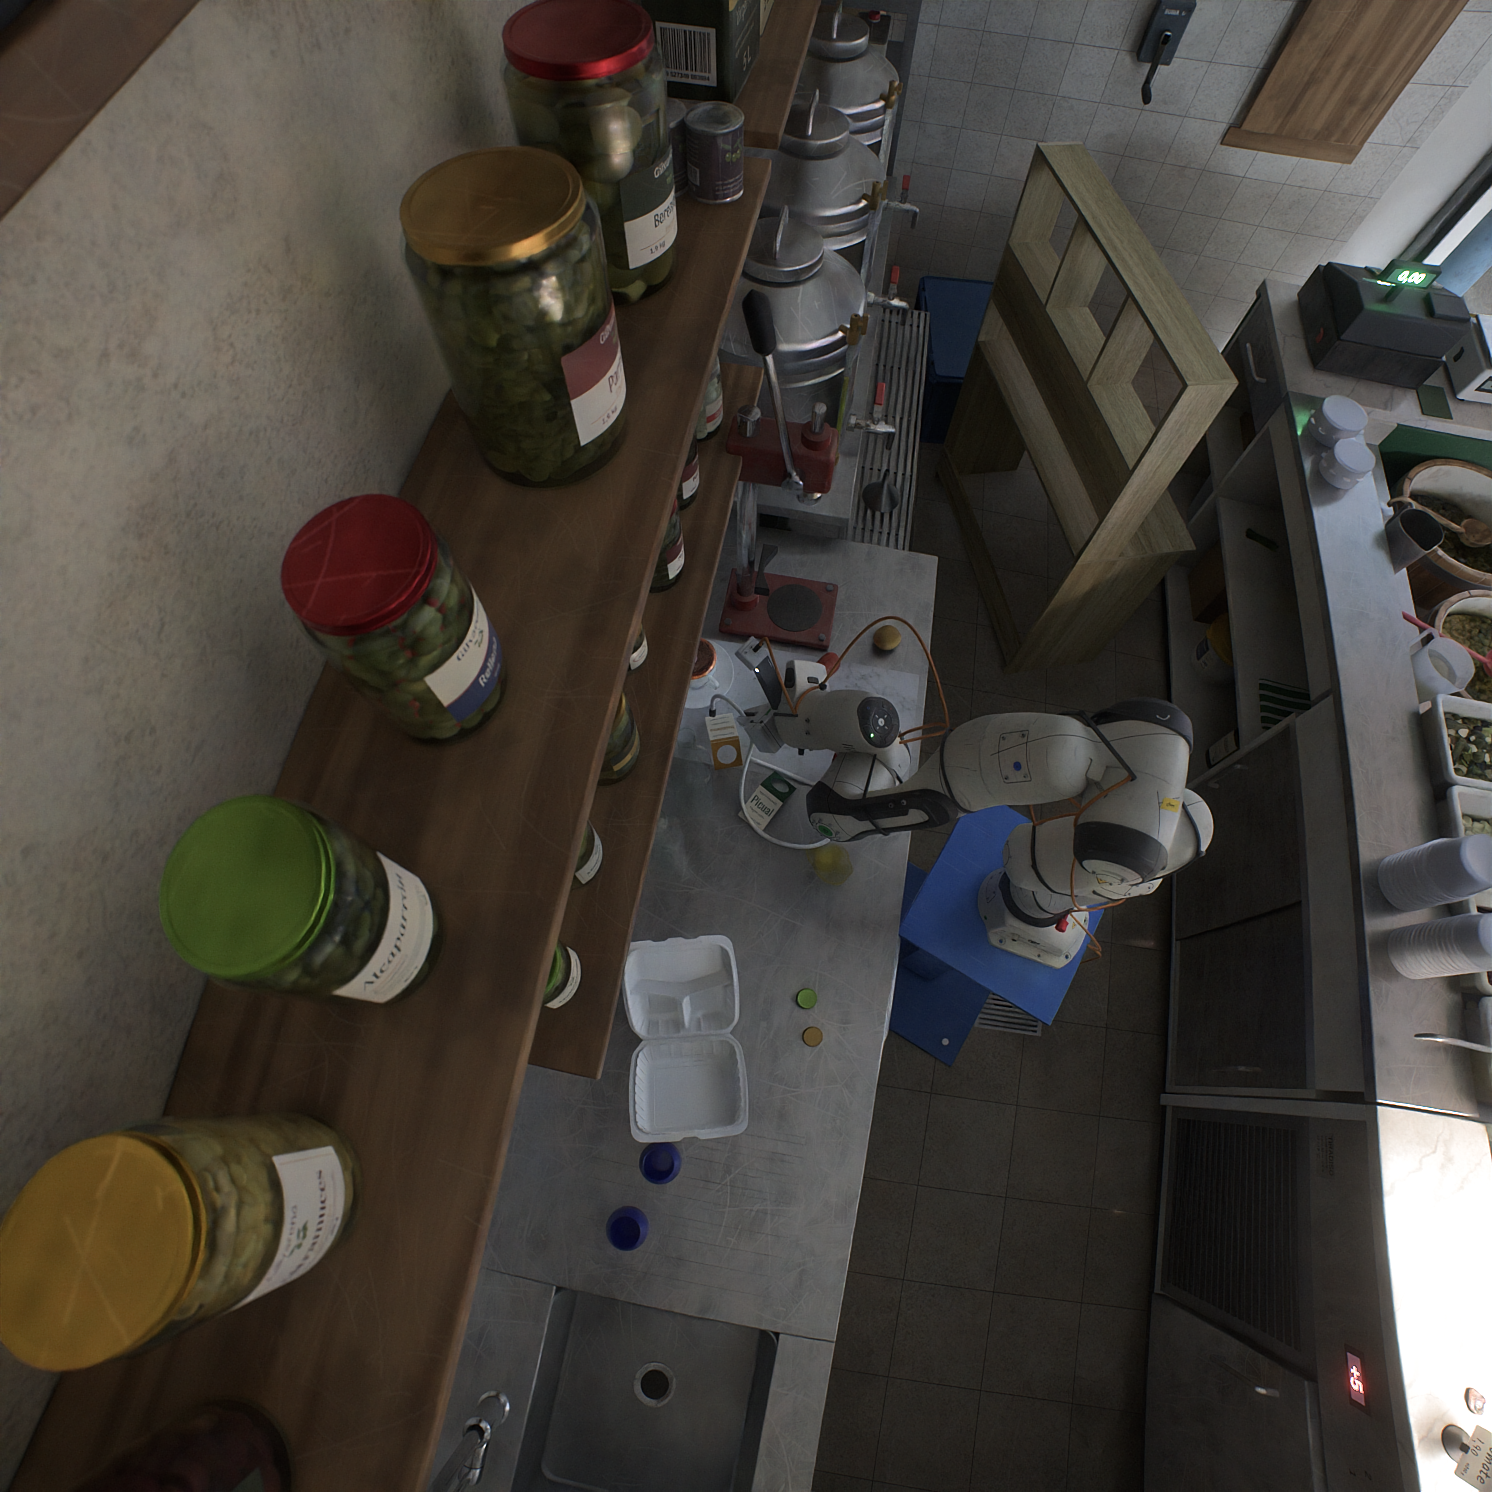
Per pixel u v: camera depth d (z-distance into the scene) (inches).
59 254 12.96
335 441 22.54
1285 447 72.44
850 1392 70.14
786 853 54.36
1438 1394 41.43
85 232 13.34
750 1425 45.88
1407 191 92.55
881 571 62.73
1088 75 88.75
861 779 42.62
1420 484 75.82
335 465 22.82
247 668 20.66
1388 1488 42.07
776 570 62.72
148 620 16.76
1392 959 50.98
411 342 25.39
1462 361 71.04
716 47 33.59
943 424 109.79
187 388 16.45
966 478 110.84
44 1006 15.35
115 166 13.64
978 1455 67.82
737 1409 48.73
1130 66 86.94
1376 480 72.63
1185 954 80.04
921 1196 77.14
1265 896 66.48
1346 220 96.94
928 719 96.84
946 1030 82.97
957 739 36.73
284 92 17.19
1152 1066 81.50
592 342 22.03
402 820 22.35
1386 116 86.22
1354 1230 47.57
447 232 18.44
